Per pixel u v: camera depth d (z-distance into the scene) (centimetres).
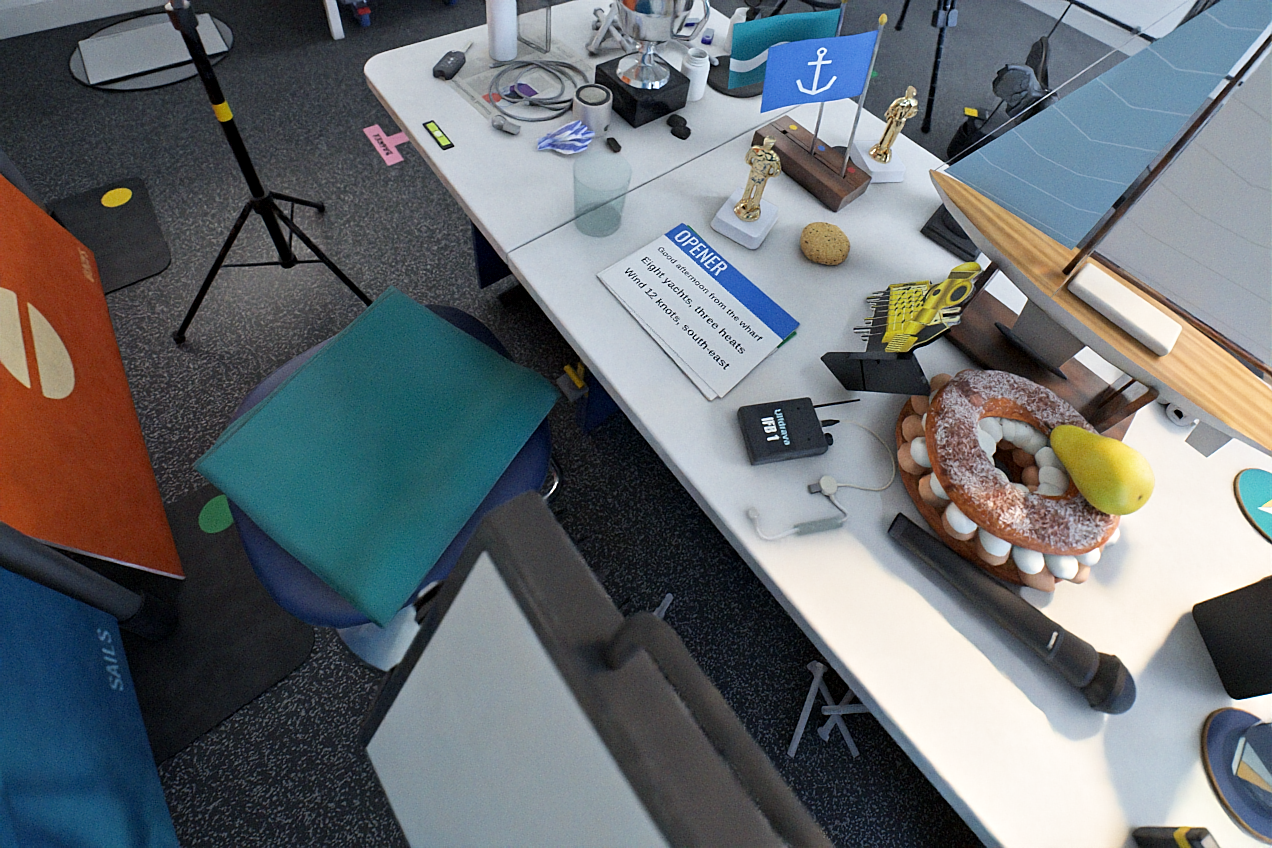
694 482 60.7
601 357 69.4
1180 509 64.8
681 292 77.1
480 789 36.1
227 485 70.0
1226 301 56.5
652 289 76.8
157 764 86.4
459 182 86.0
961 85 273.1
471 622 36.0
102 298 139.6
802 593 54.6
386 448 76.2
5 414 86.4
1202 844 38.4
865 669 50.8
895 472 64.2
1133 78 56.2
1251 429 56.0
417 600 42.9
